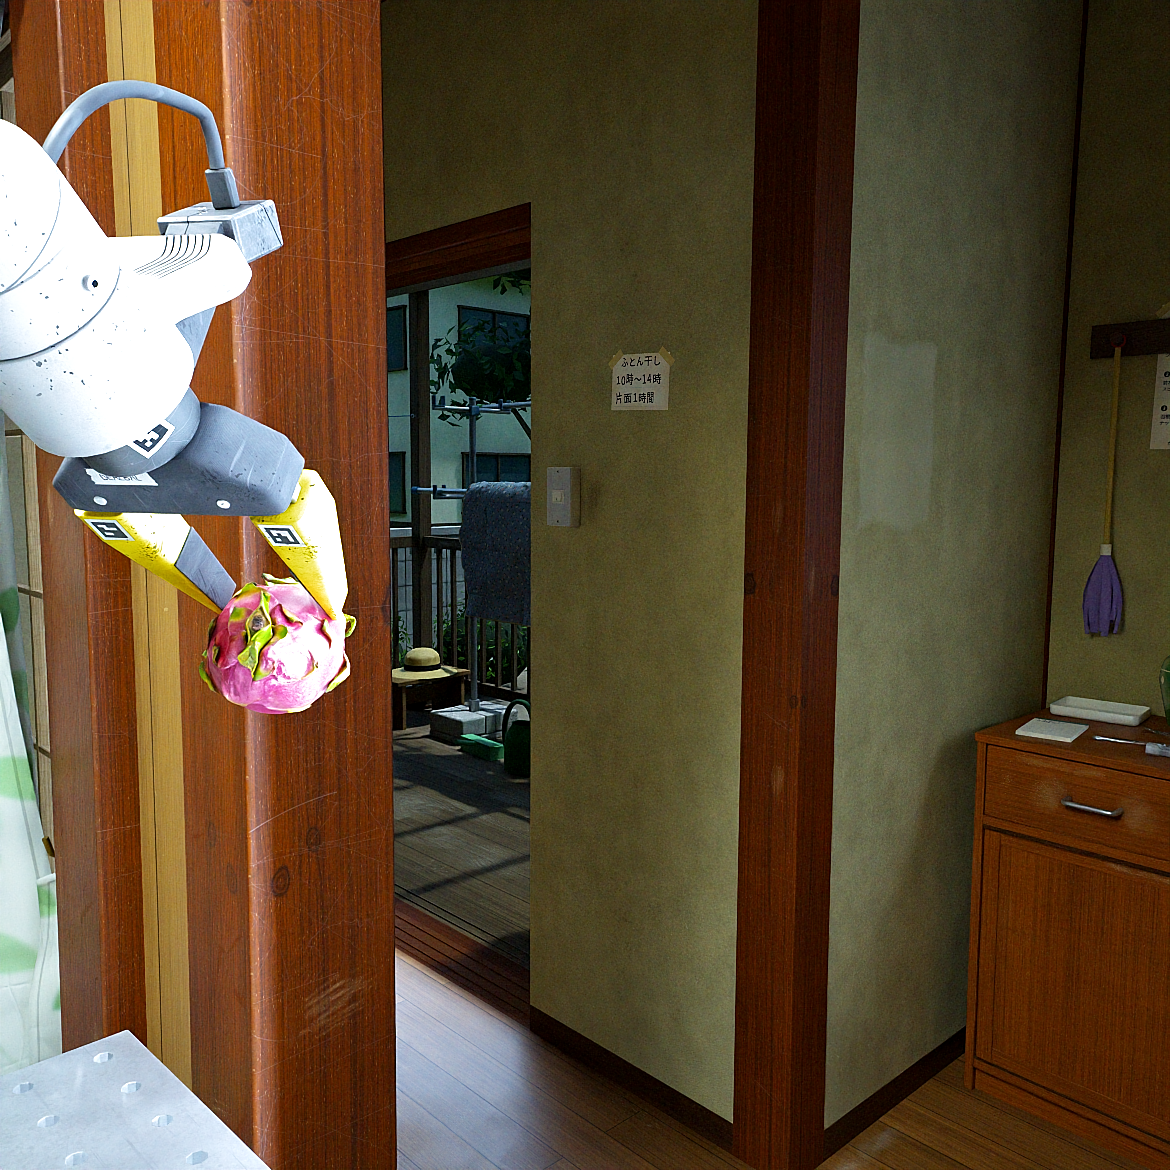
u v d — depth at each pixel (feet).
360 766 2.916
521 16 7.016
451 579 18.132
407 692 17.010
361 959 2.971
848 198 5.644
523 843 11.533
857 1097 6.491
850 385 5.818
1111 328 7.345
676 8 6.042
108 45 3.077
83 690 3.254
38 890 3.653
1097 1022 6.409
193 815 2.954
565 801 7.233
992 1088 6.940
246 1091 2.808
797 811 5.790
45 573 3.454
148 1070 2.374
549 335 7.028
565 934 7.329
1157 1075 6.182
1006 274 6.960
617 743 6.812
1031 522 7.536
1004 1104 6.858
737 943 6.170
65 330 1.249
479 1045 7.487
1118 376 7.245
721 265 5.924
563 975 7.375
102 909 3.283
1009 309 7.031
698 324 6.076
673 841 6.503
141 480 1.531
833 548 5.824
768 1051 6.056
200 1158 2.099
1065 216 7.488
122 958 3.337
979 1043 6.967
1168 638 7.259
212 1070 2.968
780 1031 5.981
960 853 7.191
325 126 2.690
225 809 2.794
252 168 2.568
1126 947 6.252
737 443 5.925
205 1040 2.992
